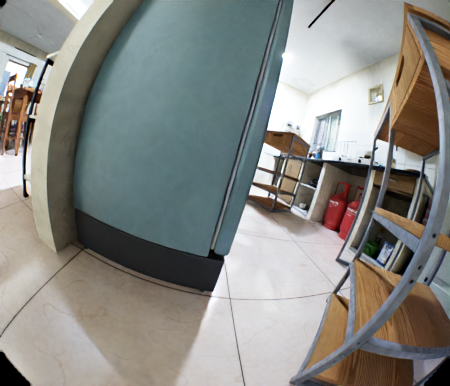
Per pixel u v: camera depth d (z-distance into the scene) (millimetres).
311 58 2160
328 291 557
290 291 562
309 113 3539
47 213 270
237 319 381
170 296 410
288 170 2906
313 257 925
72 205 406
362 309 175
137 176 396
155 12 302
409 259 658
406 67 145
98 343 131
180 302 399
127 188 398
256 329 345
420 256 79
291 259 863
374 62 1298
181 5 307
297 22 1410
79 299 213
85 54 241
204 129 396
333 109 2569
